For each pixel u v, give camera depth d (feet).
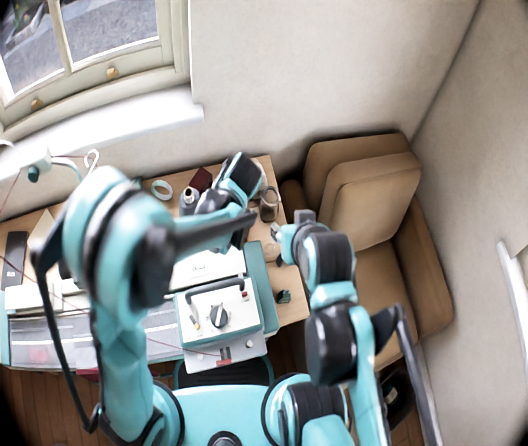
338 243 1.324
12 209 2.687
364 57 3.000
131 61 2.576
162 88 2.901
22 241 2.594
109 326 0.962
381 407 1.024
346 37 2.740
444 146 3.837
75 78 2.378
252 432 1.958
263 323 2.495
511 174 2.610
